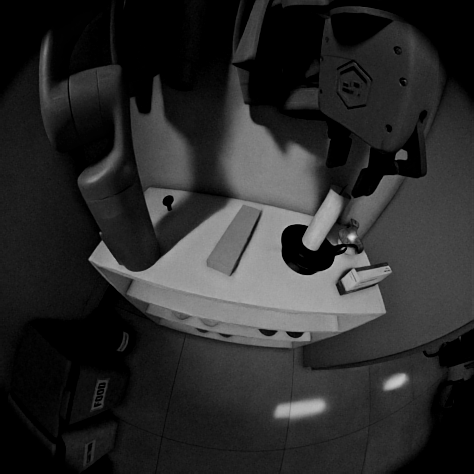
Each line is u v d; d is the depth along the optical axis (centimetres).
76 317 46.8
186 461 26.9
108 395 32.9
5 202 13.6
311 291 29.9
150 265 28.8
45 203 29.3
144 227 23.5
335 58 5.5
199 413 46.8
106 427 24.3
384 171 9.2
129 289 43.2
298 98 19.7
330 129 13.1
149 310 57.0
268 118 30.0
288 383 60.0
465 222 10.6
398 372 53.9
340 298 29.2
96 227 58.7
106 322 59.9
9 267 16.6
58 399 11.6
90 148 37.1
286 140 33.2
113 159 13.6
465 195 9.9
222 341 73.3
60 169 31.9
